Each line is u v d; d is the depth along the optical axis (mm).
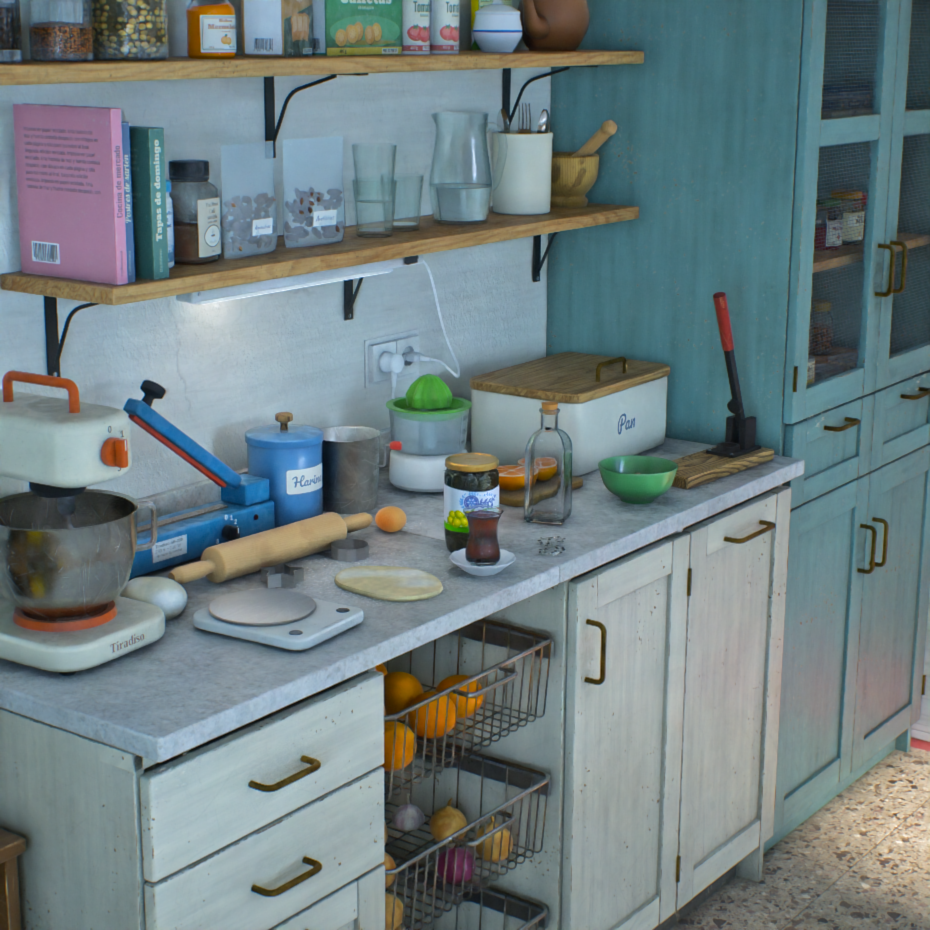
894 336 4120
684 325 3550
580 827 2975
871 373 3733
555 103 3629
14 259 2586
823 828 3901
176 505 2904
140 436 2844
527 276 3669
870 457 3798
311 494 2934
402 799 3162
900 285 3716
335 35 2851
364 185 3202
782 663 3587
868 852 3790
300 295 3106
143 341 2819
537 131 3332
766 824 3593
